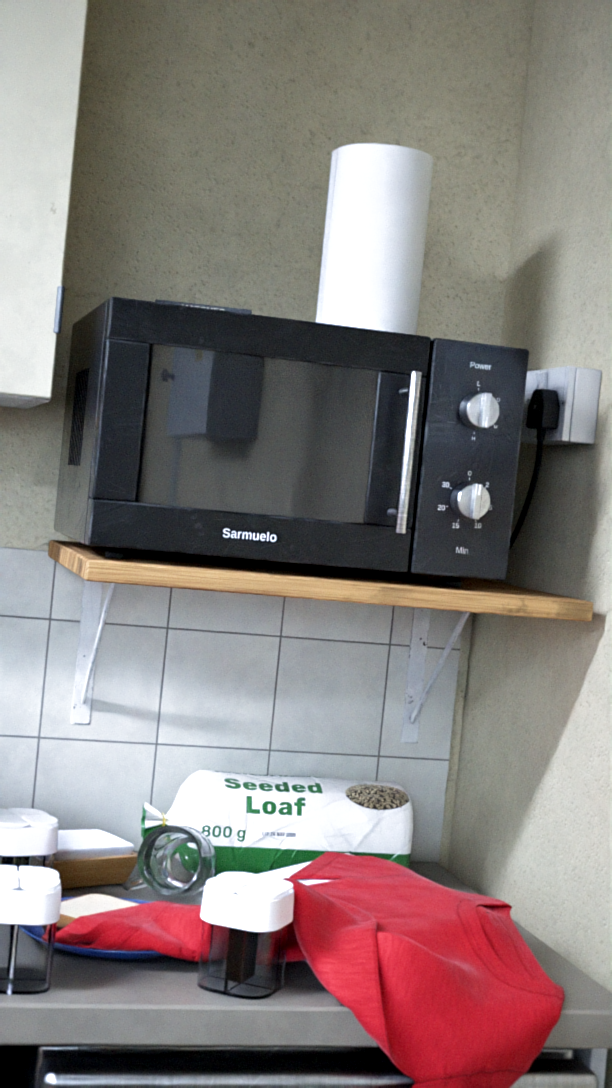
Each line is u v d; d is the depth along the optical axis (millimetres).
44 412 2003
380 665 2113
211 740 2061
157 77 2016
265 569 1765
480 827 2070
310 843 1928
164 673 2041
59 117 1682
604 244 1857
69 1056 1501
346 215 1837
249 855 1915
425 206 1856
